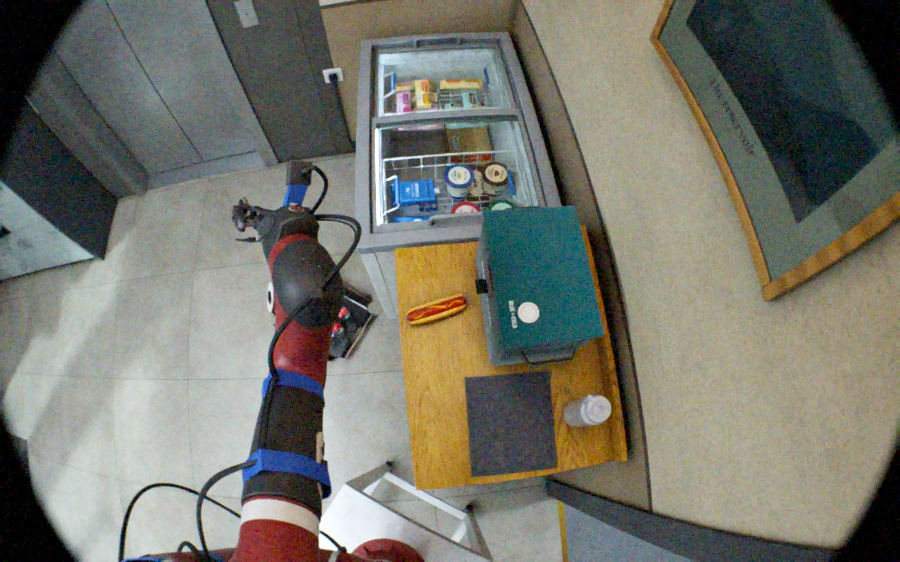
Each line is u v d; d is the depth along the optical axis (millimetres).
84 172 1781
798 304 403
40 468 1505
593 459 959
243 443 1754
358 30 1511
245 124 1903
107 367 1817
